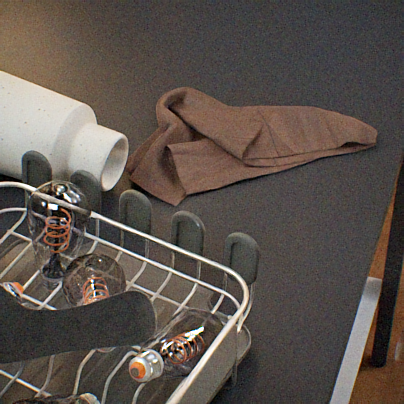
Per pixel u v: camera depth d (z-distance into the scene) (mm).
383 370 2301
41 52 1558
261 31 1587
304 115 1434
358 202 1338
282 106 1447
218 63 1535
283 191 1353
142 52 1555
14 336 1049
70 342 1035
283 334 1195
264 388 1145
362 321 2099
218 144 1393
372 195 1346
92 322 1033
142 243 1293
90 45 1568
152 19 1611
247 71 1522
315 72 1519
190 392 1010
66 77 1517
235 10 1625
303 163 1386
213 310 1149
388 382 2279
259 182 1364
